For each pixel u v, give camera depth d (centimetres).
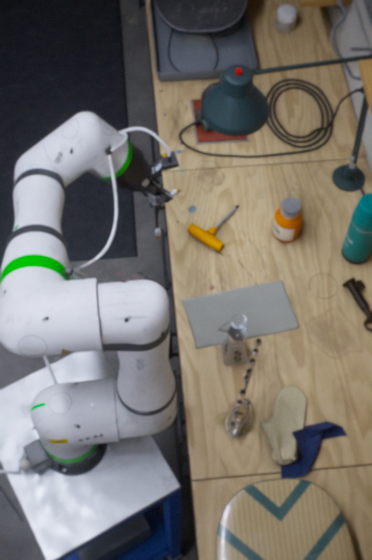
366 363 186.9
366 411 180.7
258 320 192.3
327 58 238.5
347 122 225.5
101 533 176.1
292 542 160.2
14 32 371.8
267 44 241.4
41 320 129.0
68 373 194.9
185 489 262.1
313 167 217.0
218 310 193.7
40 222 146.6
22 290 131.7
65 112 346.3
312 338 190.2
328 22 246.6
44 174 157.4
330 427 178.4
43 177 156.9
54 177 158.2
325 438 177.1
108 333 131.8
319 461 174.7
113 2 382.9
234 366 186.3
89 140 156.4
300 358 187.5
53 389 166.5
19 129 341.2
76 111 346.7
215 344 189.1
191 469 173.6
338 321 192.6
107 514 177.4
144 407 157.1
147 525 224.5
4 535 254.2
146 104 349.7
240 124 168.1
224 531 160.7
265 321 192.2
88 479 181.4
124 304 131.0
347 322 192.5
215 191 212.7
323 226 207.0
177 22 230.5
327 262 201.3
